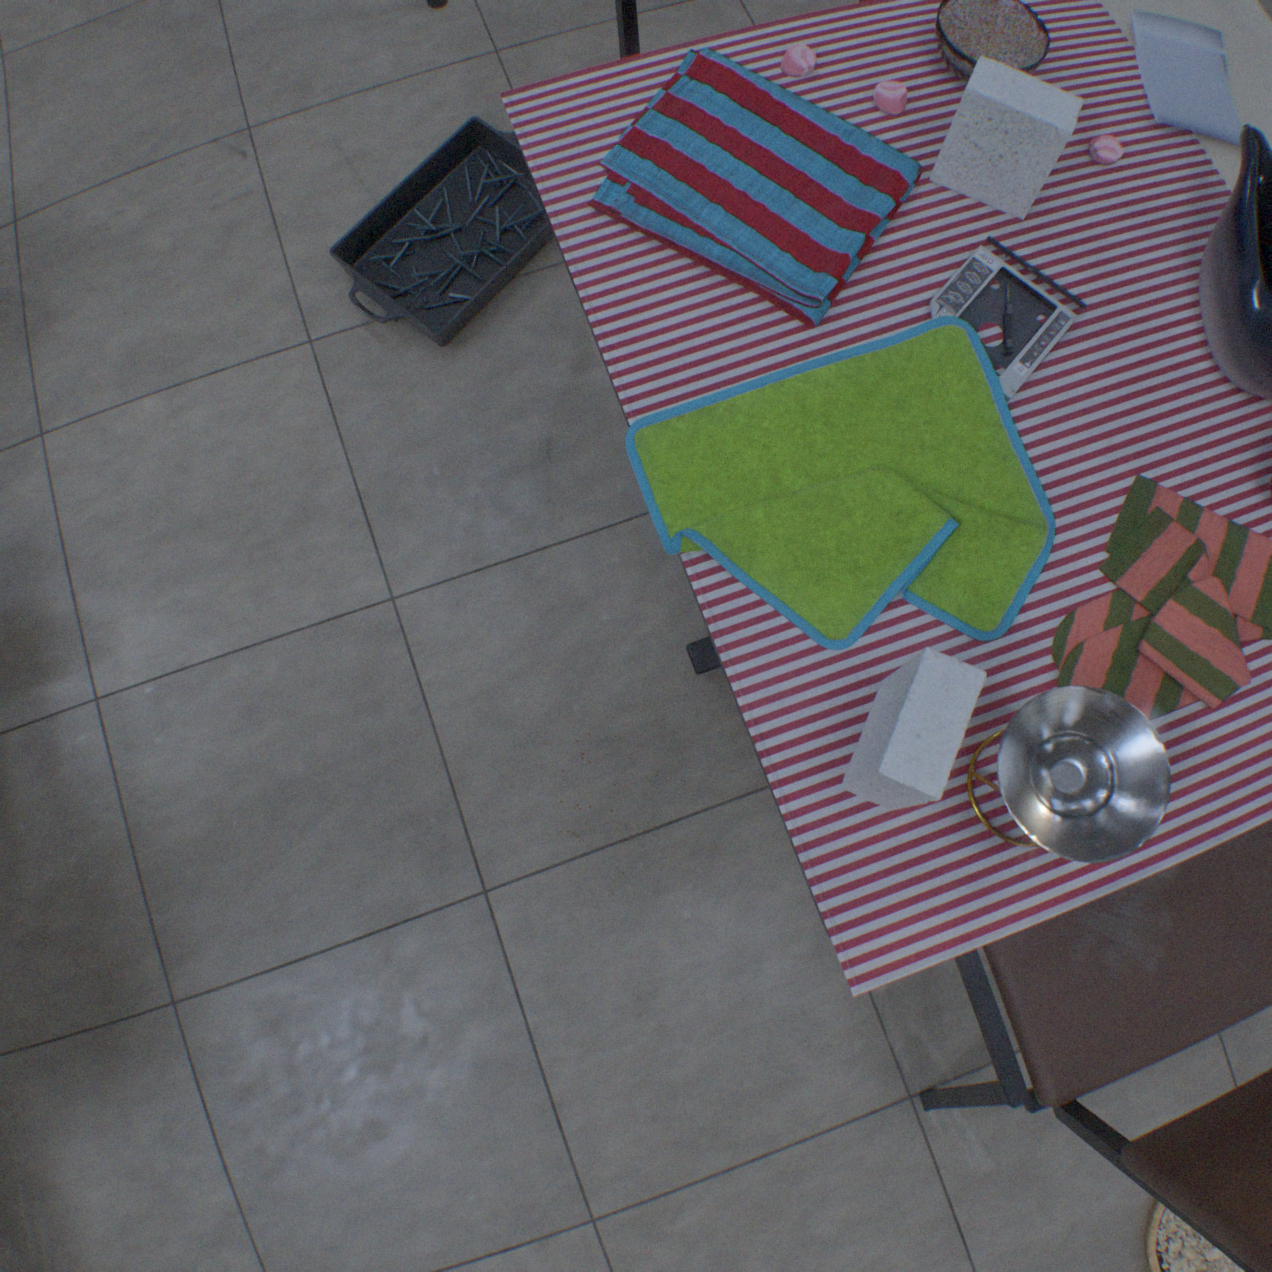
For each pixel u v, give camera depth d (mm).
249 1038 1352
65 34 1768
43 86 1736
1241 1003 941
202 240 1644
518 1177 1315
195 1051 1347
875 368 769
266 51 1743
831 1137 1331
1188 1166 709
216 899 1396
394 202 1615
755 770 1446
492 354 1598
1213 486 752
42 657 1474
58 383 1581
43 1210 1283
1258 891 967
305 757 1444
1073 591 730
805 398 762
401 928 1389
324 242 1644
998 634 720
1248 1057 1352
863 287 788
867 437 755
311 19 1761
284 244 1642
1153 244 802
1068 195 812
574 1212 1305
